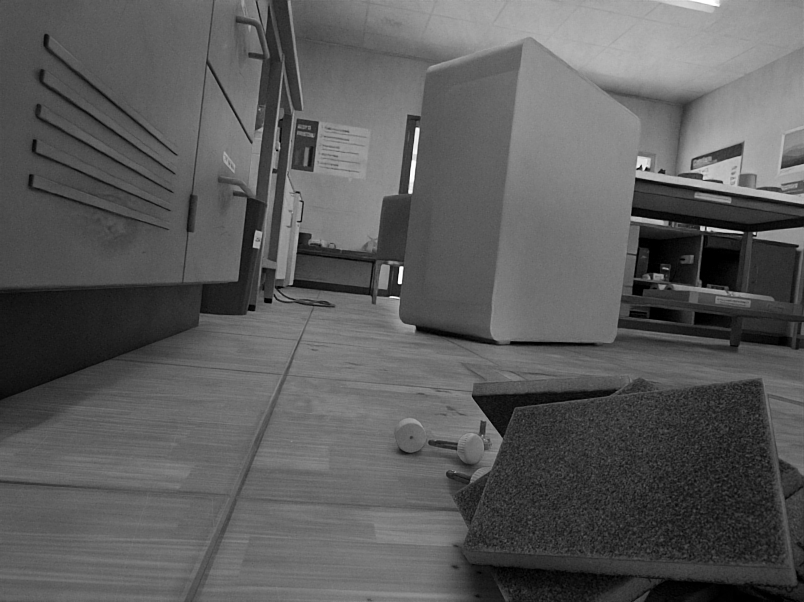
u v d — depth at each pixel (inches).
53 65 13.43
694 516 7.69
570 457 9.93
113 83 17.05
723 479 7.96
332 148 233.59
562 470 9.76
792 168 188.28
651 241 200.25
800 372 70.42
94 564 8.93
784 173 191.57
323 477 14.12
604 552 7.91
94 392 19.96
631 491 8.61
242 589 8.73
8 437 14.28
